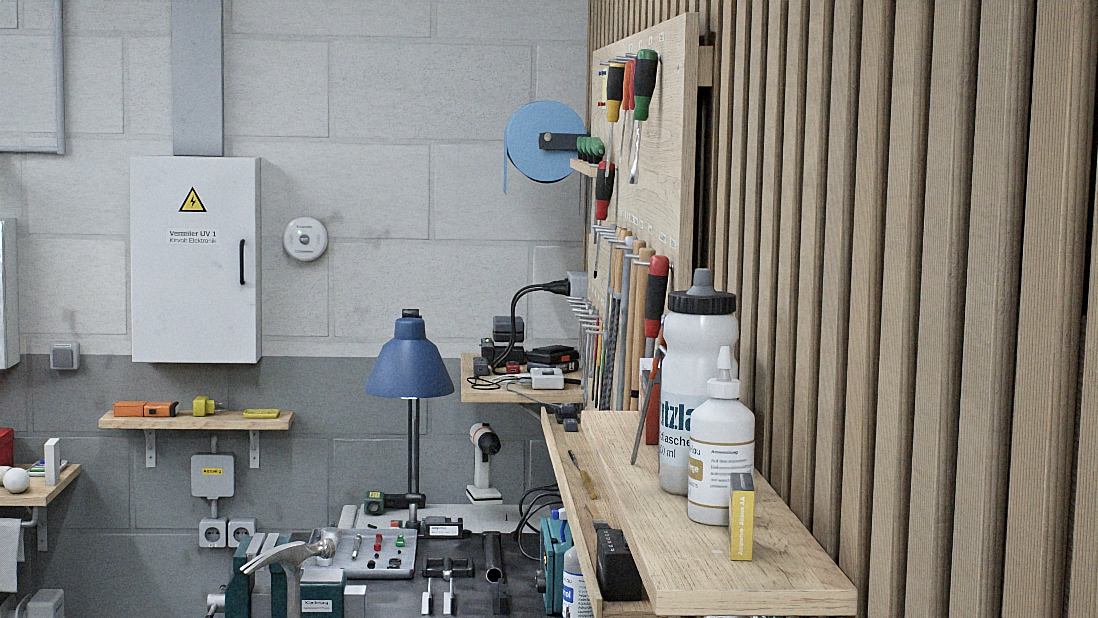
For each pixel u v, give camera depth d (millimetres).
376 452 4056
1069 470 856
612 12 3263
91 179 3926
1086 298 849
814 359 1426
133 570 4060
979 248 966
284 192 3957
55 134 3909
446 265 4005
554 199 3998
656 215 2215
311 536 3294
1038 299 868
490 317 4028
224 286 3859
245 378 4013
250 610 2692
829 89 1395
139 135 3921
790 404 1529
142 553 4055
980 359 962
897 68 1150
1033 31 931
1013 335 943
